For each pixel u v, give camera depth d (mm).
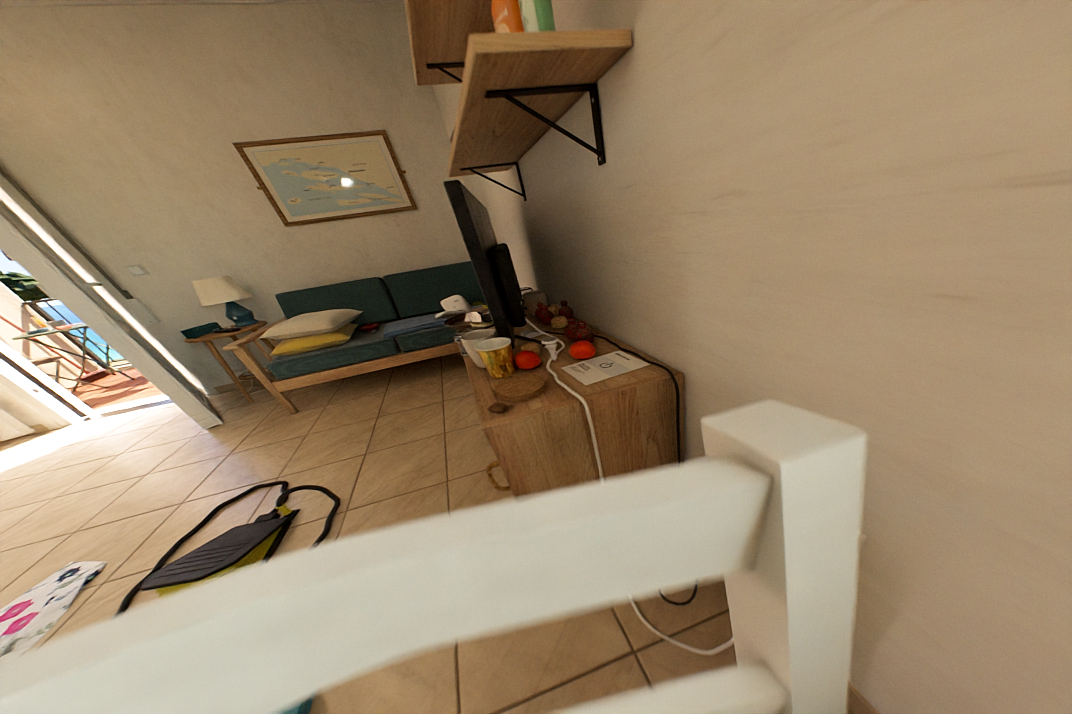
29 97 1532
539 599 120
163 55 1586
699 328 516
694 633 637
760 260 372
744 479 104
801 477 103
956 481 280
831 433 107
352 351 1788
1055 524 235
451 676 630
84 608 885
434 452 1317
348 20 1703
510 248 1602
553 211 898
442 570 101
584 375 641
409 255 2304
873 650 436
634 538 109
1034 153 187
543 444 577
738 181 361
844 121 258
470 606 115
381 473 1241
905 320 270
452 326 1092
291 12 1636
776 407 129
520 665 630
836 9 239
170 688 93
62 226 1758
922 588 343
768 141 316
